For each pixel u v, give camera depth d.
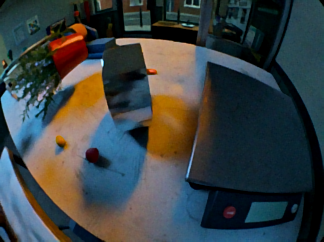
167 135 0.216
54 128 0.217
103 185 0.162
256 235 0.100
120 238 0.115
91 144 0.201
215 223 0.112
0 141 0.852
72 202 0.137
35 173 0.149
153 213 0.143
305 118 0.193
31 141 0.190
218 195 0.125
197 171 0.136
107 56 0.126
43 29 1.260
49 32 1.377
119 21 2.500
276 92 0.240
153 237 0.120
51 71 0.189
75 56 0.228
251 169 0.132
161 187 0.166
